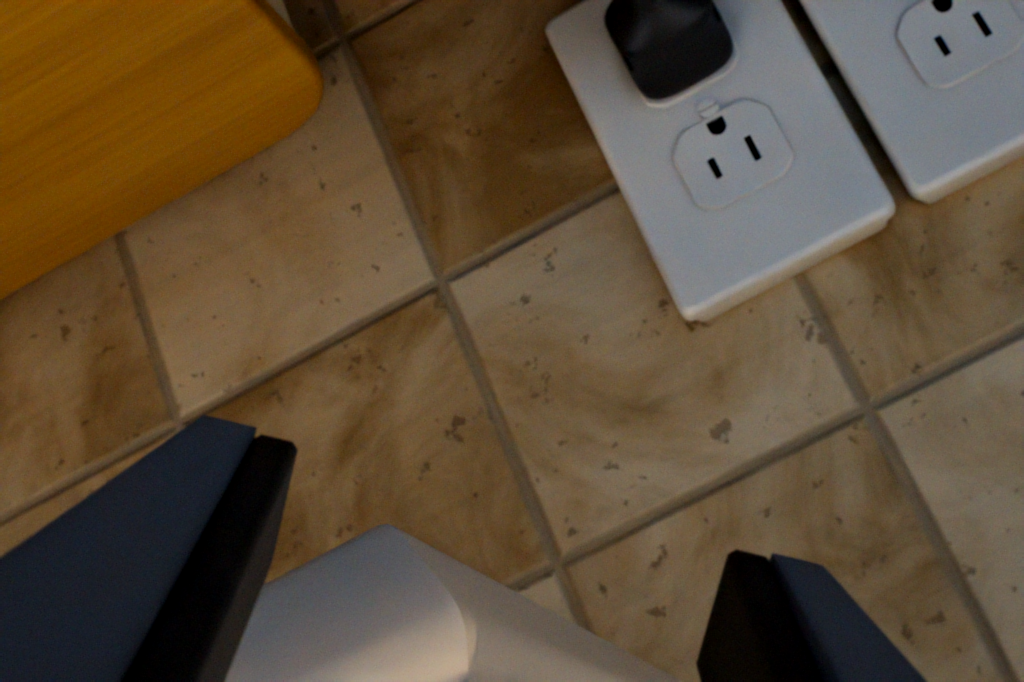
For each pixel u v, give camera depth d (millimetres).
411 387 524
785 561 73
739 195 488
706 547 476
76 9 463
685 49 490
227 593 55
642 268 511
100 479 552
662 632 472
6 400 575
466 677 135
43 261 561
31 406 571
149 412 554
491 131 545
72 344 574
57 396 569
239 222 567
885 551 459
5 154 506
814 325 486
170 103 515
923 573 454
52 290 584
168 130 526
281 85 528
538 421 506
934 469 461
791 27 502
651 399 496
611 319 509
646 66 492
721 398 489
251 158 573
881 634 66
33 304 585
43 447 564
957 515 455
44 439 565
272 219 562
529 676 149
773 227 482
